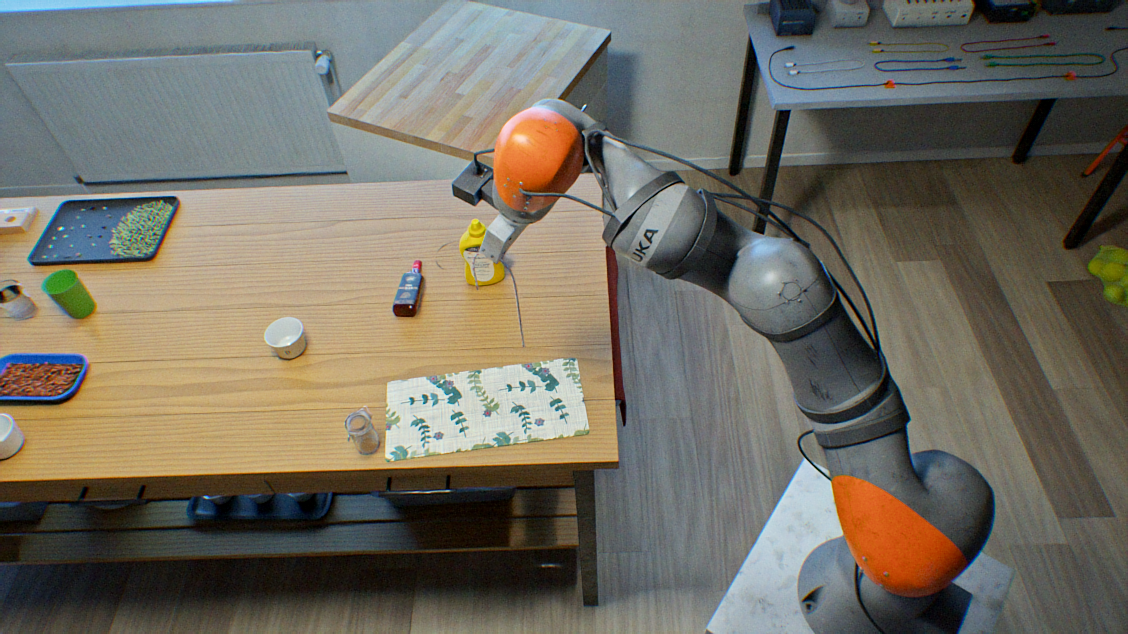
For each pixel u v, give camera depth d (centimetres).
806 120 337.2
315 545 220.9
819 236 325.4
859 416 107.6
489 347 174.5
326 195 210.8
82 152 333.6
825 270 110.0
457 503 227.4
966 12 274.9
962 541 106.7
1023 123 340.0
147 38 302.8
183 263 196.1
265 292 188.4
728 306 302.8
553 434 158.9
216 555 220.2
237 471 156.8
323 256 195.6
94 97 312.3
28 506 224.8
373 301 185.0
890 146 348.9
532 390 166.2
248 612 233.3
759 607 143.0
